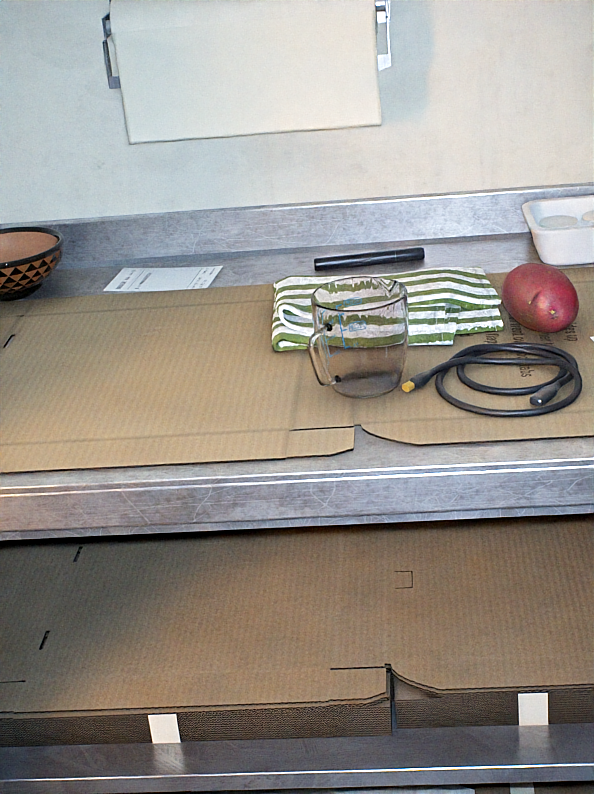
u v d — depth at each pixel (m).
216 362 1.372
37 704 1.422
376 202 1.640
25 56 1.607
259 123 1.538
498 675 1.394
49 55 1.605
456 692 1.379
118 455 1.200
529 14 1.547
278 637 1.492
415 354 1.343
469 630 1.470
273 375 1.328
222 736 1.416
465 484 1.126
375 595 1.549
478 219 1.641
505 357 1.315
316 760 1.376
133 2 1.502
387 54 1.502
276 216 1.657
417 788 1.709
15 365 1.415
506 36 1.560
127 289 1.606
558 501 1.127
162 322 1.489
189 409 1.274
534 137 1.609
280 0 1.481
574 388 1.220
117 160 1.656
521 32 1.557
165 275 1.640
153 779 1.379
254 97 1.525
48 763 1.411
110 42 1.593
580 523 1.651
